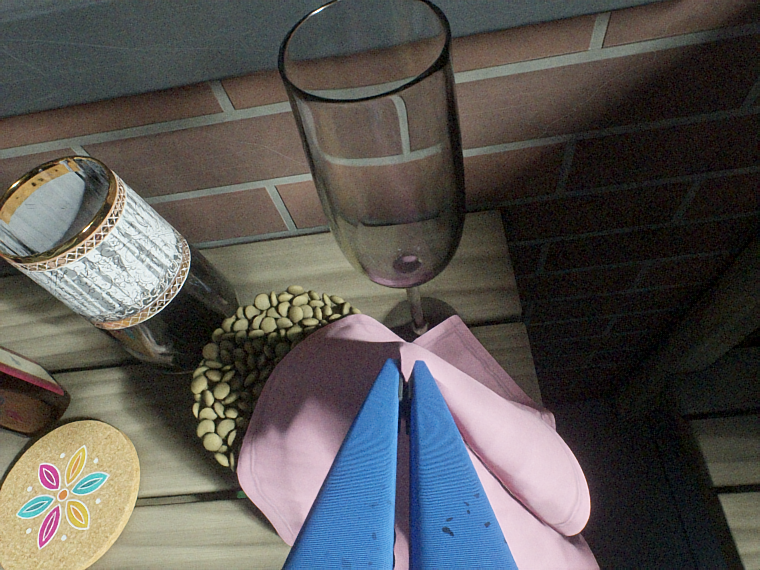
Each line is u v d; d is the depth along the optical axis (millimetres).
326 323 260
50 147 313
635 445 852
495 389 297
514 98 298
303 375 199
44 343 370
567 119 315
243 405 239
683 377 631
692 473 818
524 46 268
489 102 300
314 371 192
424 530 91
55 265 212
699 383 625
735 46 275
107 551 287
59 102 238
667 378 655
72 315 379
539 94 297
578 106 306
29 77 225
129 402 334
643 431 862
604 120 318
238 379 252
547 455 179
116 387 341
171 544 284
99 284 229
